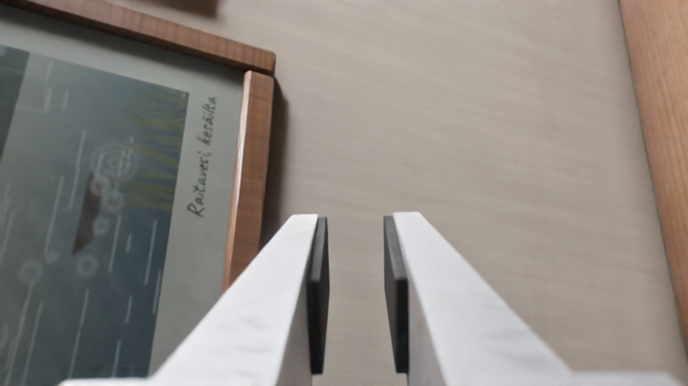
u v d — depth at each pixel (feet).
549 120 1.830
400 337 0.288
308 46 1.494
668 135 1.935
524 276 1.566
